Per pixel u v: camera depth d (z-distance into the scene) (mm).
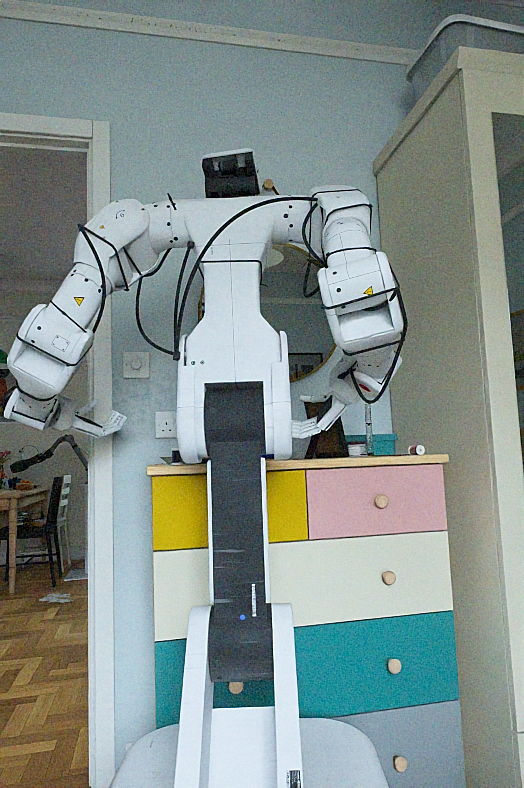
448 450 1554
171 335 1806
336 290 948
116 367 1758
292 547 1365
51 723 2056
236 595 1010
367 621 1382
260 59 1986
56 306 1090
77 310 1098
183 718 887
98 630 1643
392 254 1891
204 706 910
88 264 1108
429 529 1444
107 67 1866
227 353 1092
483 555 1397
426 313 1665
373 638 1380
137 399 1760
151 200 1844
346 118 2030
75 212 4164
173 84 1907
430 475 1462
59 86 1825
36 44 1825
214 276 1130
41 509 5396
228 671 983
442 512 1457
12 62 1802
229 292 1121
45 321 1086
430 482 1460
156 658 1271
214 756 952
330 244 1010
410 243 1760
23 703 2238
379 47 2065
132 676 1663
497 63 1482
